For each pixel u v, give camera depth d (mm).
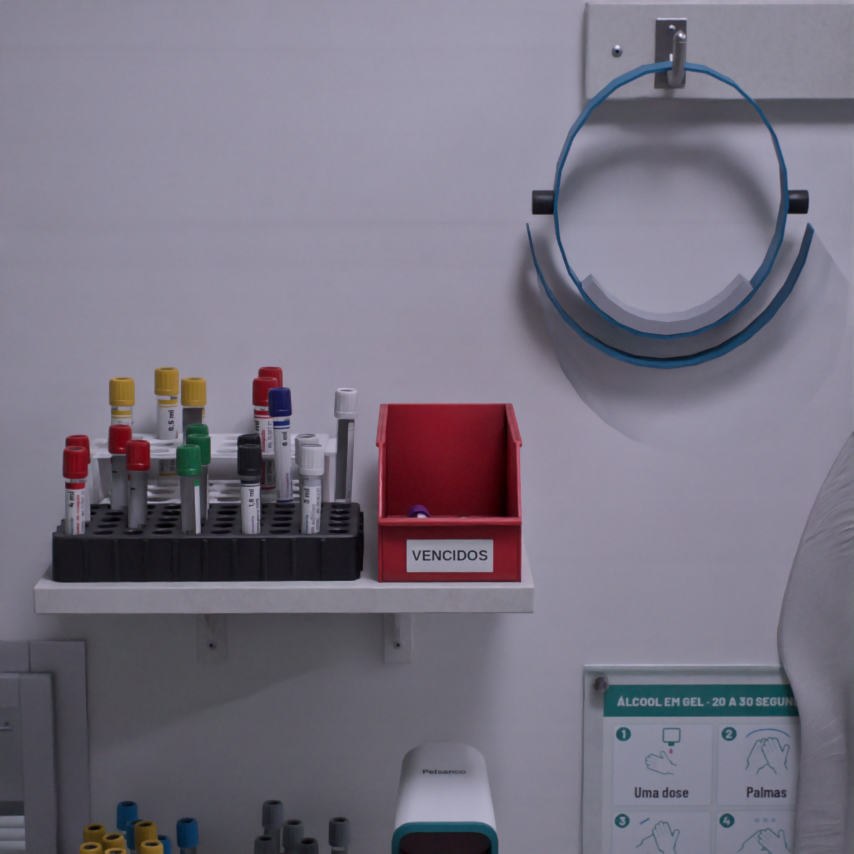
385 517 1500
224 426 1574
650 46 1510
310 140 1537
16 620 1600
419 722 1616
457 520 1357
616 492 1584
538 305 1559
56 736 1613
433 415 1540
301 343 1563
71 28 1522
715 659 1607
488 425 1542
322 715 1614
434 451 1545
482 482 1549
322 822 1630
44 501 1584
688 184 1543
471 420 1541
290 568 1372
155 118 1533
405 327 1561
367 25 1522
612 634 1604
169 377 1527
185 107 1532
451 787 1438
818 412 1574
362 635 1603
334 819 1572
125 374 1567
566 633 1603
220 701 1612
